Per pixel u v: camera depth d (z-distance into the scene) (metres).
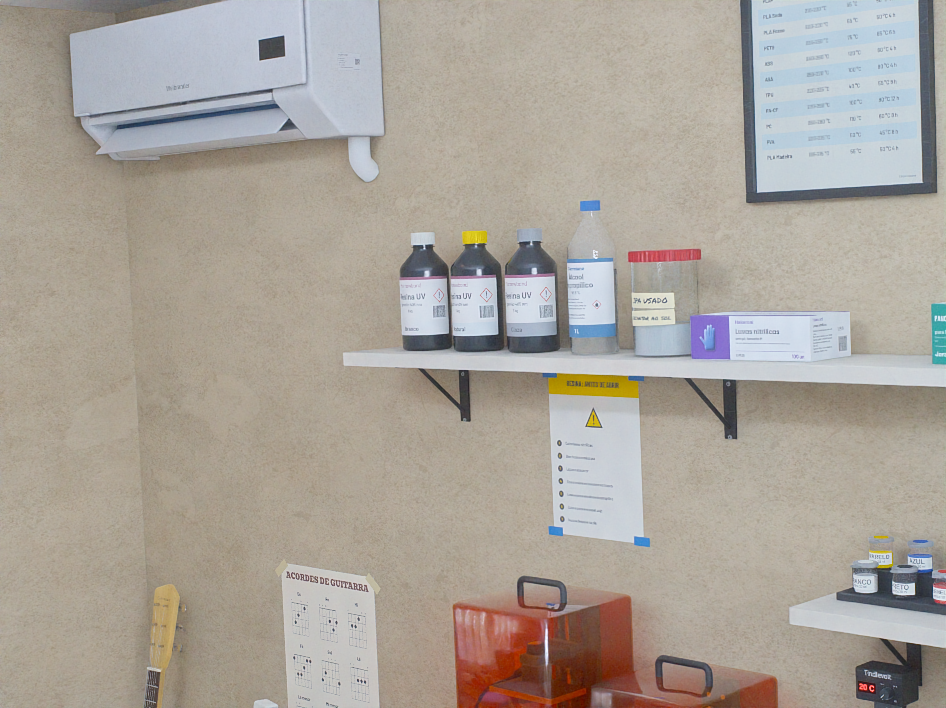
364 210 3.391
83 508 3.917
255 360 3.679
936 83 2.483
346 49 3.248
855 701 2.665
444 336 3.106
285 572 3.661
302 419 3.581
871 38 2.544
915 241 2.528
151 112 3.557
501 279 3.033
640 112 2.876
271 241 3.608
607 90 2.923
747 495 2.782
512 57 3.074
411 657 3.397
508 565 3.183
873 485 2.612
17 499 3.796
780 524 2.740
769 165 2.690
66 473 3.883
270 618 3.714
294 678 3.668
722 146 2.762
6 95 3.757
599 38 2.927
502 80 3.096
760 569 2.775
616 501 2.981
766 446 2.747
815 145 2.627
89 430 3.924
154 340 3.943
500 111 3.106
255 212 3.639
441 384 3.273
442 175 3.226
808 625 2.476
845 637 2.669
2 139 3.752
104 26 3.932
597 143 2.949
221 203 3.721
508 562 3.183
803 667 2.730
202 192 3.767
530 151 3.061
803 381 2.450
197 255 3.798
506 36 3.081
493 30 3.103
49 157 3.836
